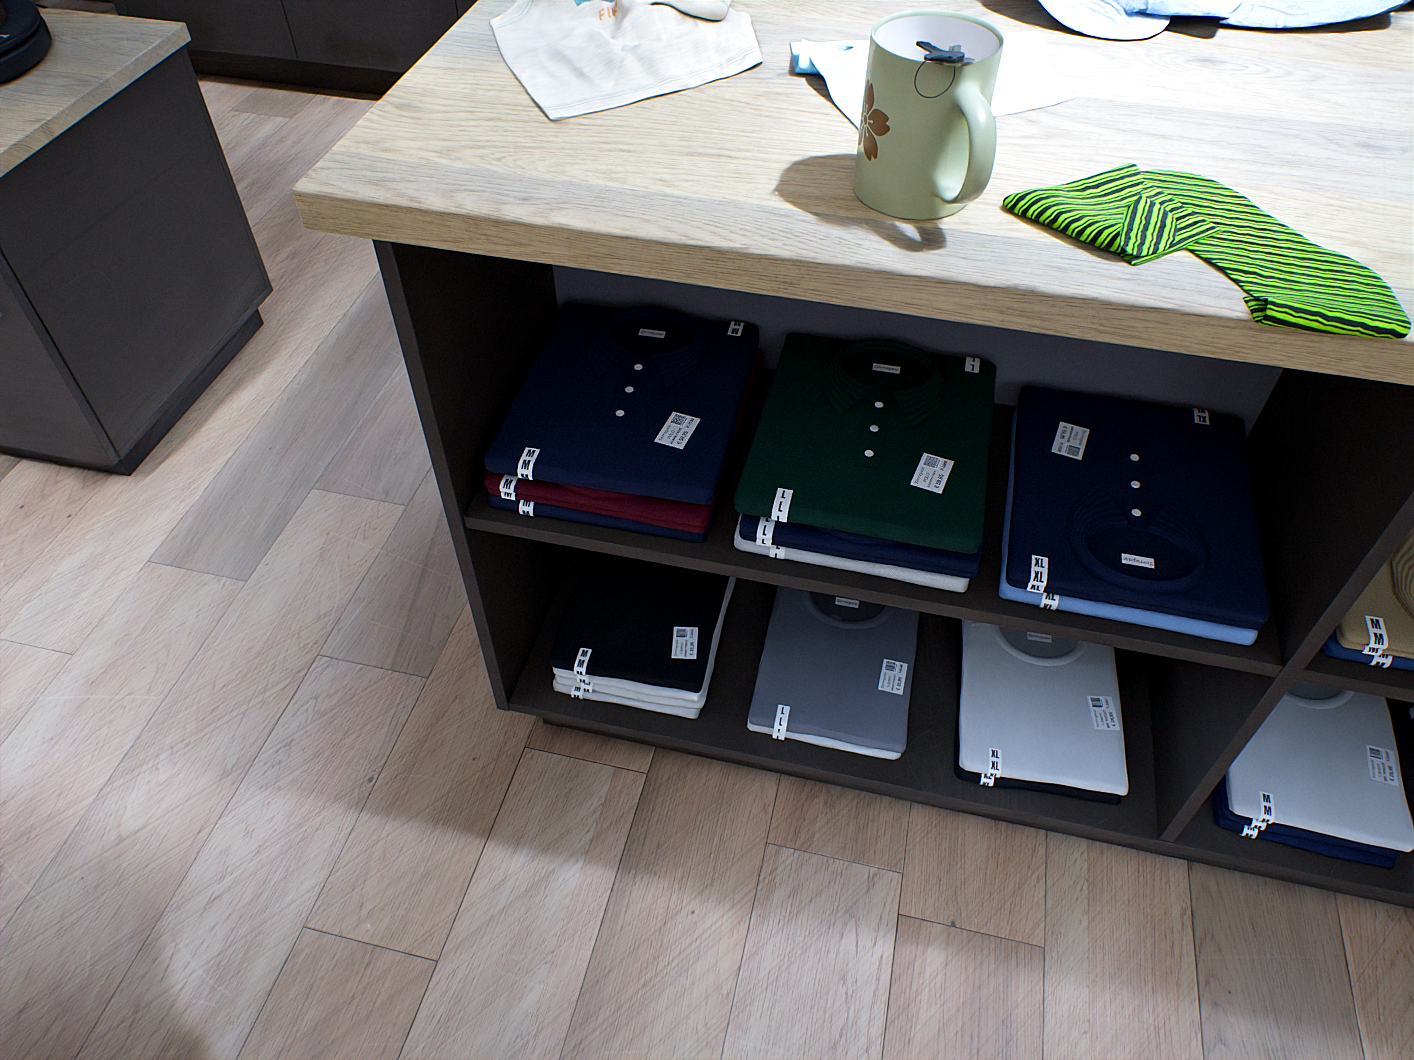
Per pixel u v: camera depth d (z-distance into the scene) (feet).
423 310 3.227
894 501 3.519
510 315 3.943
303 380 6.929
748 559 3.697
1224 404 4.030
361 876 4.598
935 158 2.523
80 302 5.559
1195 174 2.805
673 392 3.904
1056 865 4.643
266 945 4.391
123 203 5.734
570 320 4.209
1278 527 3.637
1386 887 4.175
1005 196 2.738
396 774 4.940
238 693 5.248
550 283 4.317
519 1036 4.151
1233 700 3.765
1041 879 4.598
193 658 5.398
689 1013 4.211
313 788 4.890
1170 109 3.080
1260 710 3.565
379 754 5.014
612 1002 4.239
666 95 3.131
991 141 2.362
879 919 4.475
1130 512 3.629
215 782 4.909
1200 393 4.020
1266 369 3.877
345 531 6.004
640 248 2.635
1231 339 2.432
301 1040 4.139
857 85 3.122
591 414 3.820
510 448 3.692
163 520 6.056
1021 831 4.753
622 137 2.951
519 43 3.363
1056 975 4.318
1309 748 4.371
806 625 4.904
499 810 4.820
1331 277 2.473
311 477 6.303
